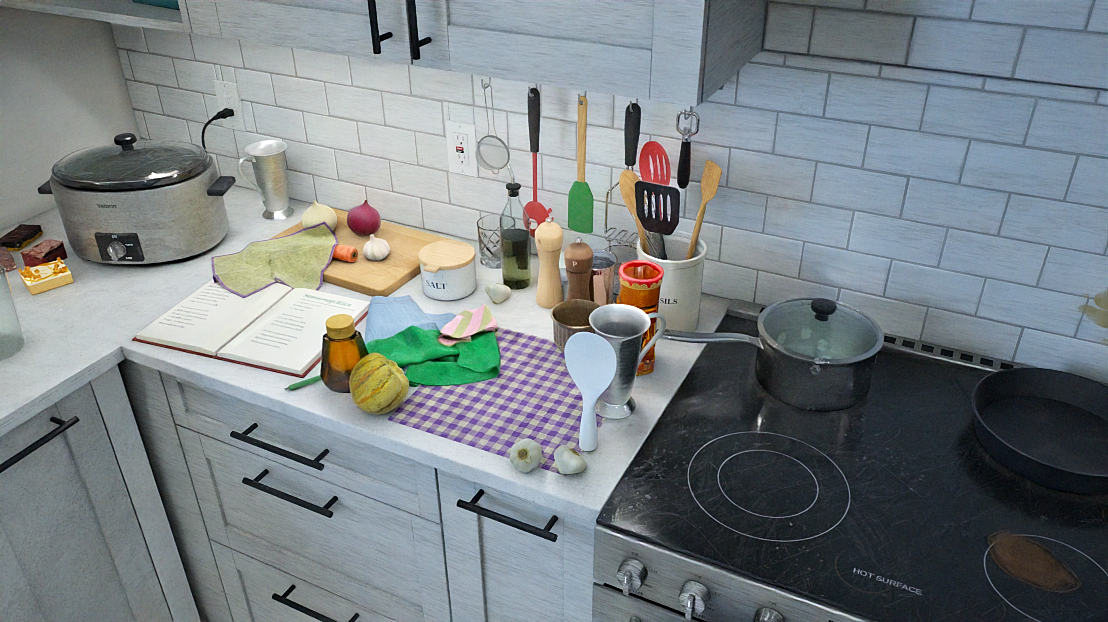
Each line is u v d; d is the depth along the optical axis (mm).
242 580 1900
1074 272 1408
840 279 1595
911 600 1098
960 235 1461
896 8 1343
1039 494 1256
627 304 1447
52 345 1602
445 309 1699
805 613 1117
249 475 1685
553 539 1288
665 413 1420
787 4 1414
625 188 1524
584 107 1594
